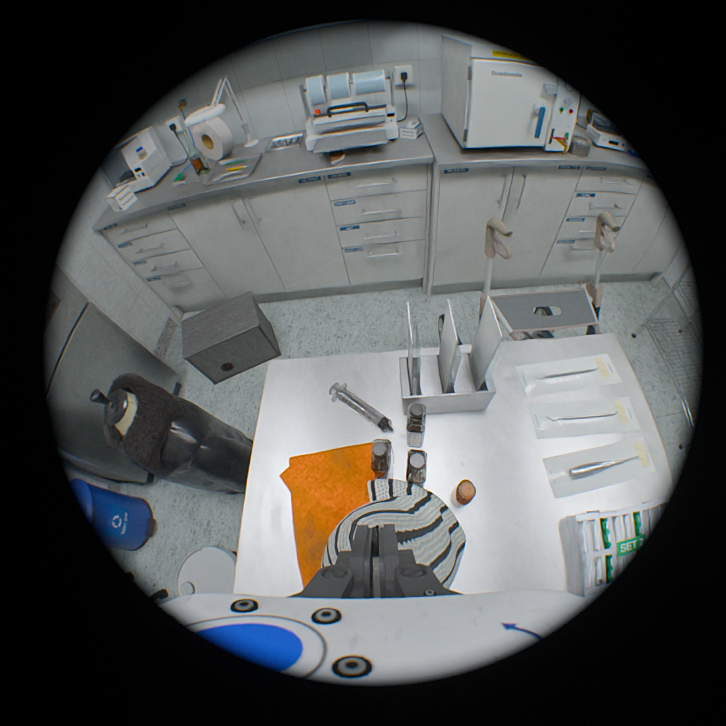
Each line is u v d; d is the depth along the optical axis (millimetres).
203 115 1047
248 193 1351
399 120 1479
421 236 1596
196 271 1749
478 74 900
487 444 546
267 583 456
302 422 614
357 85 1229
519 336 1710
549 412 562
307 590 75
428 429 576
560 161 1116
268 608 54
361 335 1848
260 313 1768
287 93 1419
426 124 1427
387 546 101
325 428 601
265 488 547
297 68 1312
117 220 1350
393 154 1245
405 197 1402
